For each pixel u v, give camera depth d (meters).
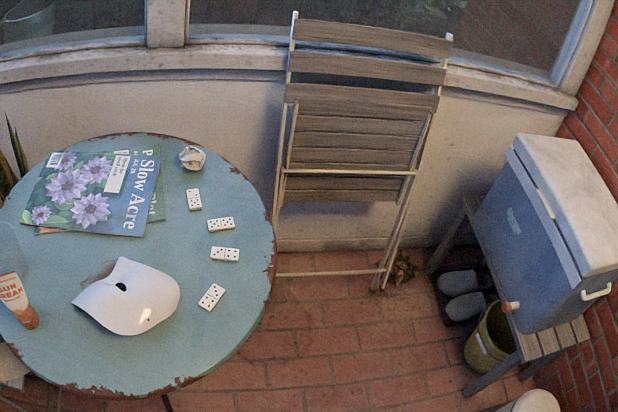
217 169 0.886
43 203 0.743
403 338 1.478
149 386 0.575
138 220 0.760
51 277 0.656
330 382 1.335
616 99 1.018
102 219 0.746
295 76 1.077
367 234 1.651
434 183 1.479
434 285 1.628
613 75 1.012
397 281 1.610
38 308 0.611
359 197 1.310
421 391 1.345
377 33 0.978
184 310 0.672
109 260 0.705
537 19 1.032
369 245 1.697
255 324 0.684
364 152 1.189
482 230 1.293
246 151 1.258
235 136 1.209
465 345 1.469
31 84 0.932
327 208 1.502
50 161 0.816
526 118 1.288
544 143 1.092
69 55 0.907
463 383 1.376
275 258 0.768
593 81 1.120
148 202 0.790
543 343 1.065
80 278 0.669
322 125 1.106
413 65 1.040
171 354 0.617
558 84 1.205
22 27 0.839
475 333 1.385
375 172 1.210
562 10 1.000
